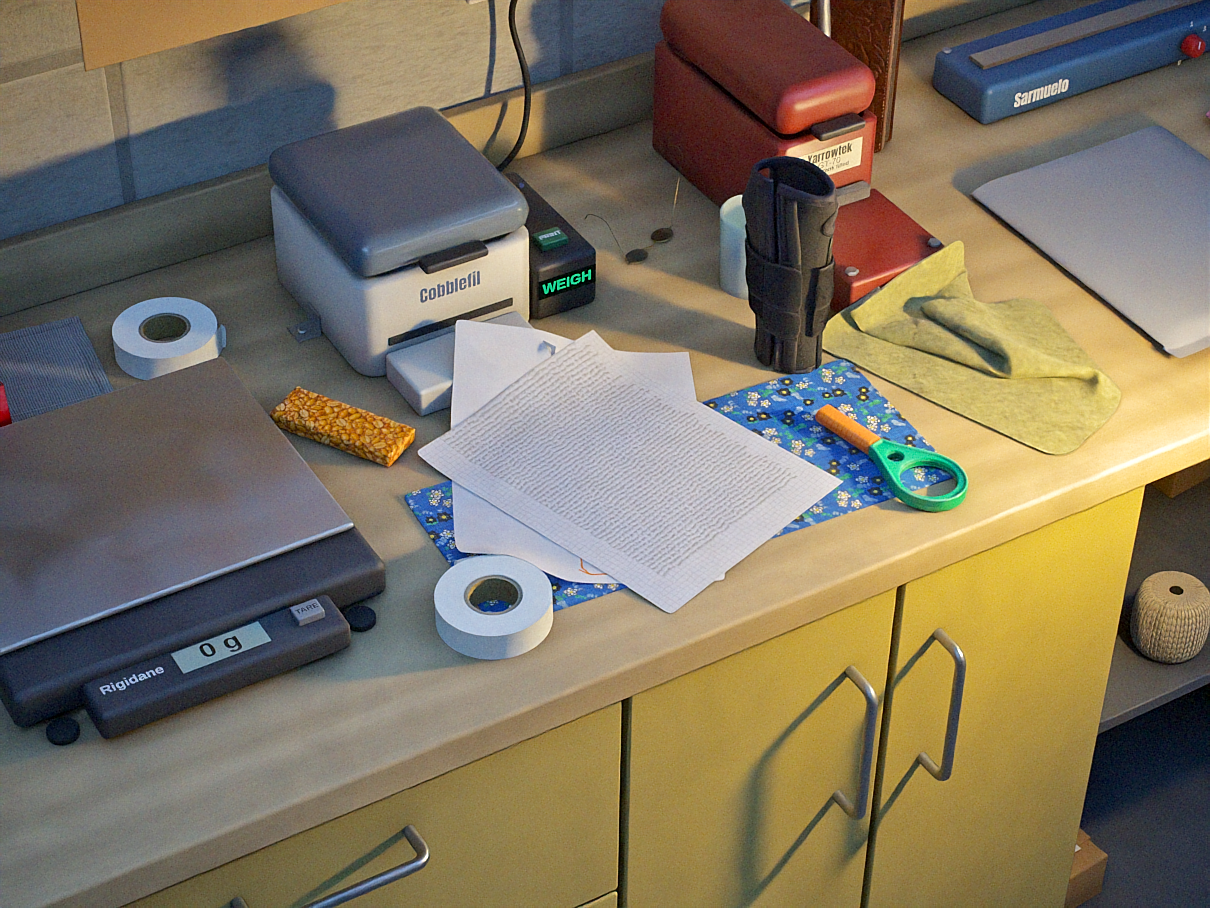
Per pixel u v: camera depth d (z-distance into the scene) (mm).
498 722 1855
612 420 2127
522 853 1985
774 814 2139
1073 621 2214
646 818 2046
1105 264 2292
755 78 2254
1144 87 2566
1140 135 2465
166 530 1939
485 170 2172
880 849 2259
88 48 1997
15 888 1722
